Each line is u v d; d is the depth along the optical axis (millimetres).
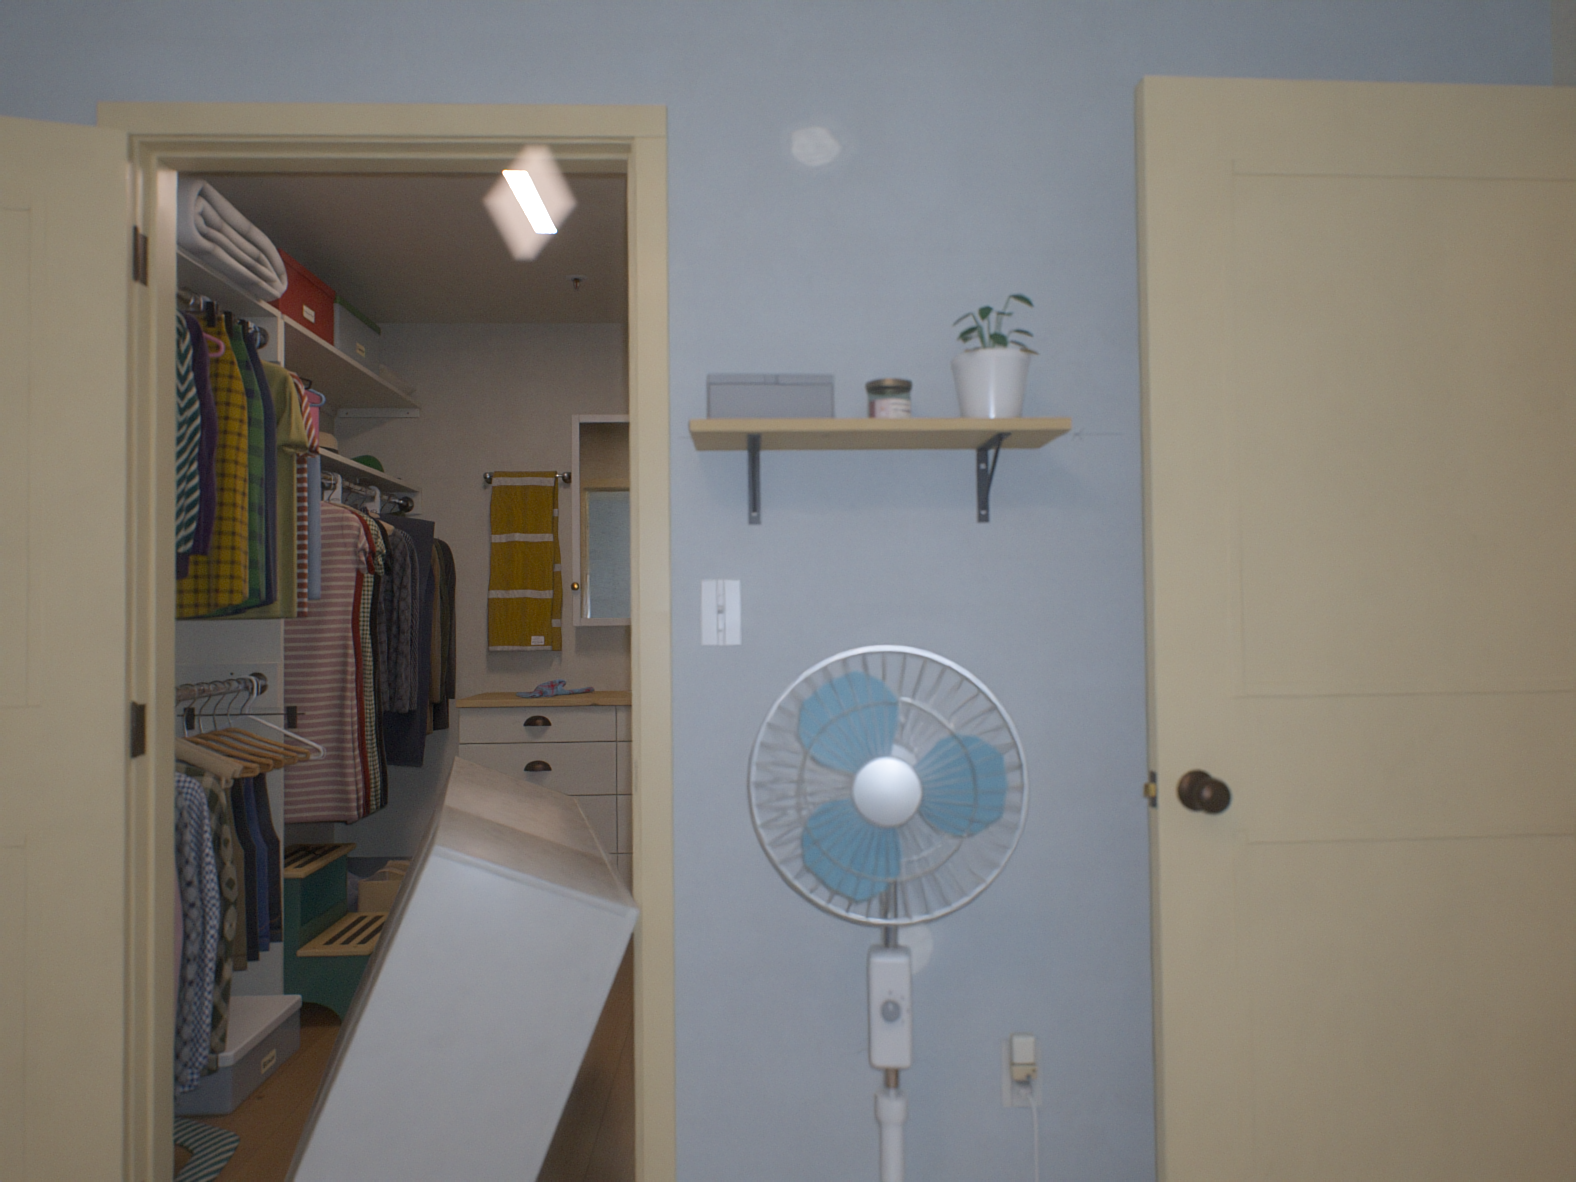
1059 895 1784
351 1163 1568
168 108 1752
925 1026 1770
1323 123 1599
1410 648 1587
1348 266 1596
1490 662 1595
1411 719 1584
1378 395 1594
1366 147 1603
